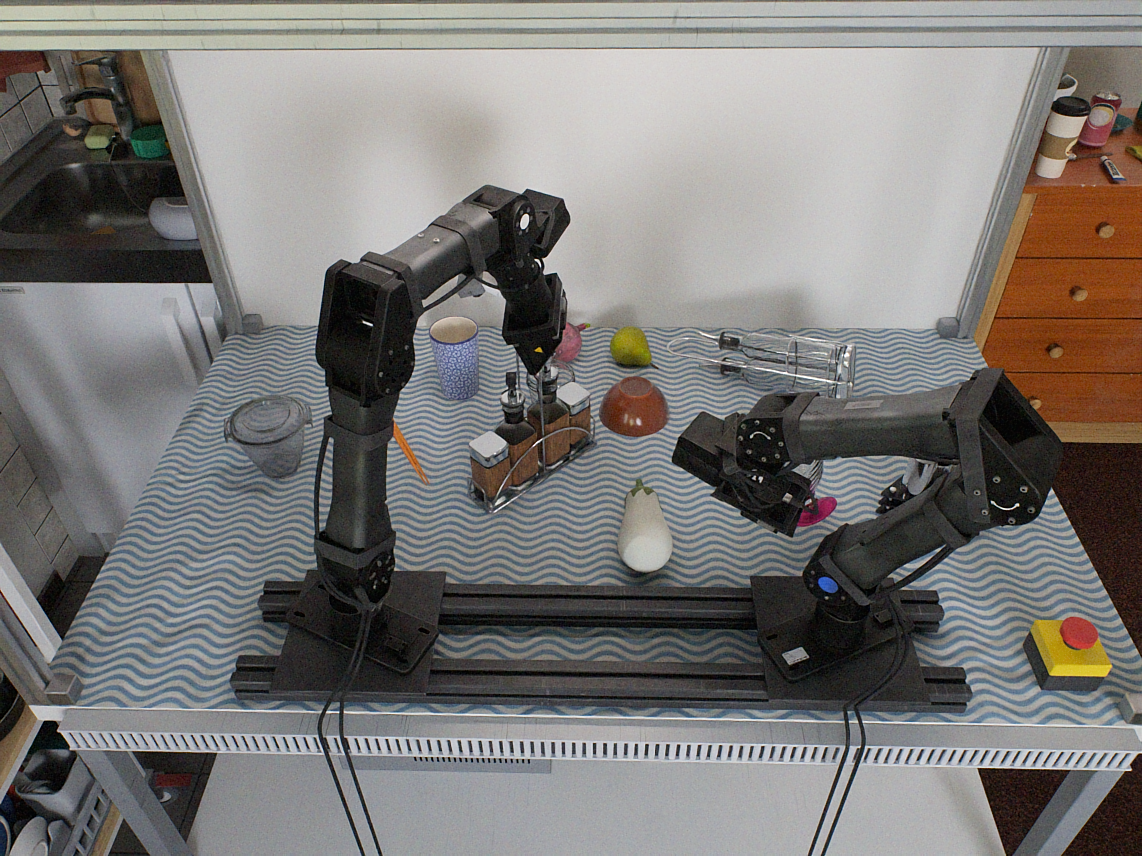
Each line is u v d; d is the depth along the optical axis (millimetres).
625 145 1486
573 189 1539
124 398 1964
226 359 1660
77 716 1113
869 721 1091
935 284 1640
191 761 1897
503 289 1145
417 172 1527
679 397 1560
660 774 1619
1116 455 2564
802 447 951
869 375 1599
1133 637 2100
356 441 976
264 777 1624
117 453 2072
